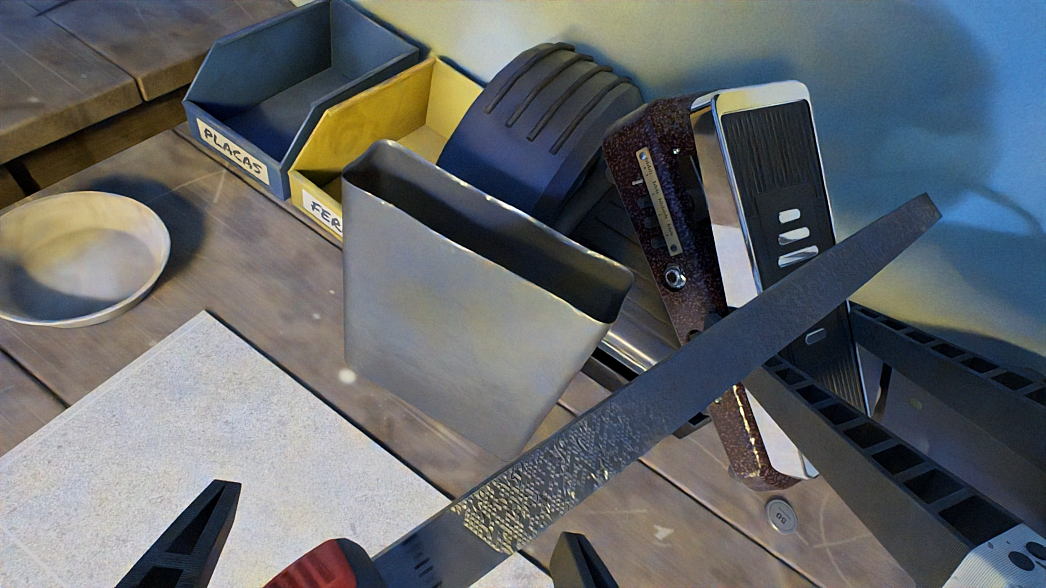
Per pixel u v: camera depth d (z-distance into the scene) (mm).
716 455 409
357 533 321
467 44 503
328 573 82
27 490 296
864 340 218
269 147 479
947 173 362
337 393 369
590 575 97
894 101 353
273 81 507
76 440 315
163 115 565
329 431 351
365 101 445
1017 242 365
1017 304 388
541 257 266
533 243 262
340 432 352
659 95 435
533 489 103
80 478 305
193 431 332
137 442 322
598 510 364
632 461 112
